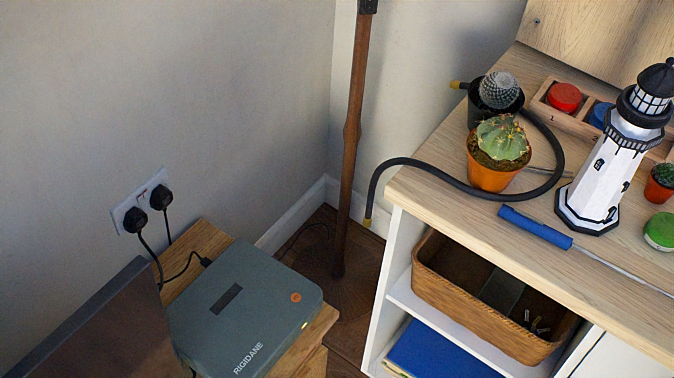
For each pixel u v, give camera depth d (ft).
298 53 5.312
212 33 4.271
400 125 5.859
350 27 5.473
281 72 5.243
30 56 3.200
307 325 4.638
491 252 3.525
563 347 4.618
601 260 3.426
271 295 4.610
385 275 4.571
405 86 5.516
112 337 3.165
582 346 3.745
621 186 3.366
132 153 4.218
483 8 4.579
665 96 2.904
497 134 3.509
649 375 3.532
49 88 3.396
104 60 3.612
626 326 3.263
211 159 5.039
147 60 3.895
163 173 4.558
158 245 5.038
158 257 4.974
